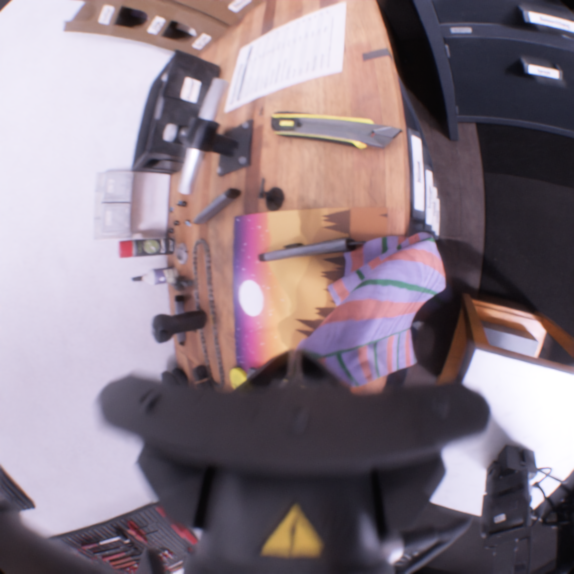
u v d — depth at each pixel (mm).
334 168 263
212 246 470
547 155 380
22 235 308
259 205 360
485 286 717
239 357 456
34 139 250
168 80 311
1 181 207
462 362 698
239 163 369
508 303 647
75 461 421
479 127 575
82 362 497
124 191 468
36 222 338
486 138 572
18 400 293
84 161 406
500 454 224
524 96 222
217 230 450
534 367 205
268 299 373
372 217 242
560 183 372
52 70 176
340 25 186
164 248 578
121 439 593
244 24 314
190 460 59
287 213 323
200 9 254
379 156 221
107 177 419
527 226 541
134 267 613
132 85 416
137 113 475
